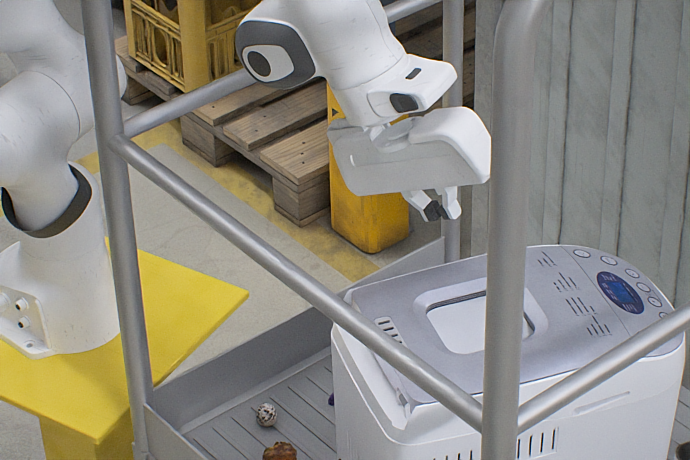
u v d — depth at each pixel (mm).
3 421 3798
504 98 1397
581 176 3532
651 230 3428
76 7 5173
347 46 1895
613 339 1994
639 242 3471
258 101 4500
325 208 4338
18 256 2374
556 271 2083
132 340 2167
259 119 4423
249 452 2272
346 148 2019
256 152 4350
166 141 4615
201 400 2315
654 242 3435
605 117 3403
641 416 2029
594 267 2107
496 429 1600
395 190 2015
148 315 2456
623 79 3308
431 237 4270
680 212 3330
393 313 2023
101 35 1919
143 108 4740
